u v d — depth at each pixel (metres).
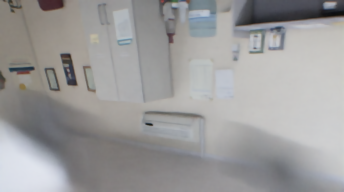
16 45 4.061
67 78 4.083
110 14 2.575
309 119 2.505
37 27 4.001
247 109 2.787
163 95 3.052
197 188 2.563
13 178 0.074
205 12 2.320
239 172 2.885
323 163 2.603
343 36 2.116
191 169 3.004
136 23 2.491
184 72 3.000
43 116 0.074
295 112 2.546
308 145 2.608
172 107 3.287
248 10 2.273
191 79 2.988
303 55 2.316
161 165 3.144
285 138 0.101
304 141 2.613
